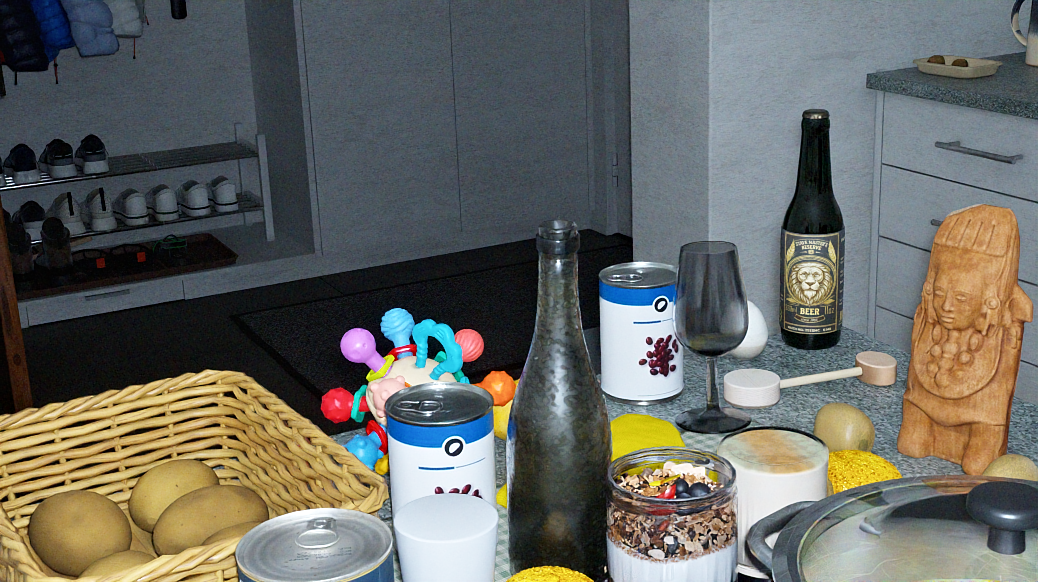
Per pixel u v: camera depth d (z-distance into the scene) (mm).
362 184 4904
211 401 1122
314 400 3835
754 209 2947
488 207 5155
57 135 4926
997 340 1087
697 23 2818
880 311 3092
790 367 1353
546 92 5145
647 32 2986
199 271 4731
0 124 4831
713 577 894
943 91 2767
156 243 4884
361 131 4853
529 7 5027
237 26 5117
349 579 769
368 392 1118
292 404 3813
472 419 968
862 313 3160
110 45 4326
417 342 1112
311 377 3985
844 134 3007
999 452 1101
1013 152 2676
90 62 4915
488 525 824
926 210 2910
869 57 2985
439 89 4947
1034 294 2691
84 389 3984
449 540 809
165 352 4256
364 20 4757
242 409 1107
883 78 2911
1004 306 1079
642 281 1268
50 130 4911
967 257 1085
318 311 4555
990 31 3121
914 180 2926
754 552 777
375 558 790
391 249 5051
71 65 4888
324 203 4857
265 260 4827
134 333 4437
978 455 1098
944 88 2763
